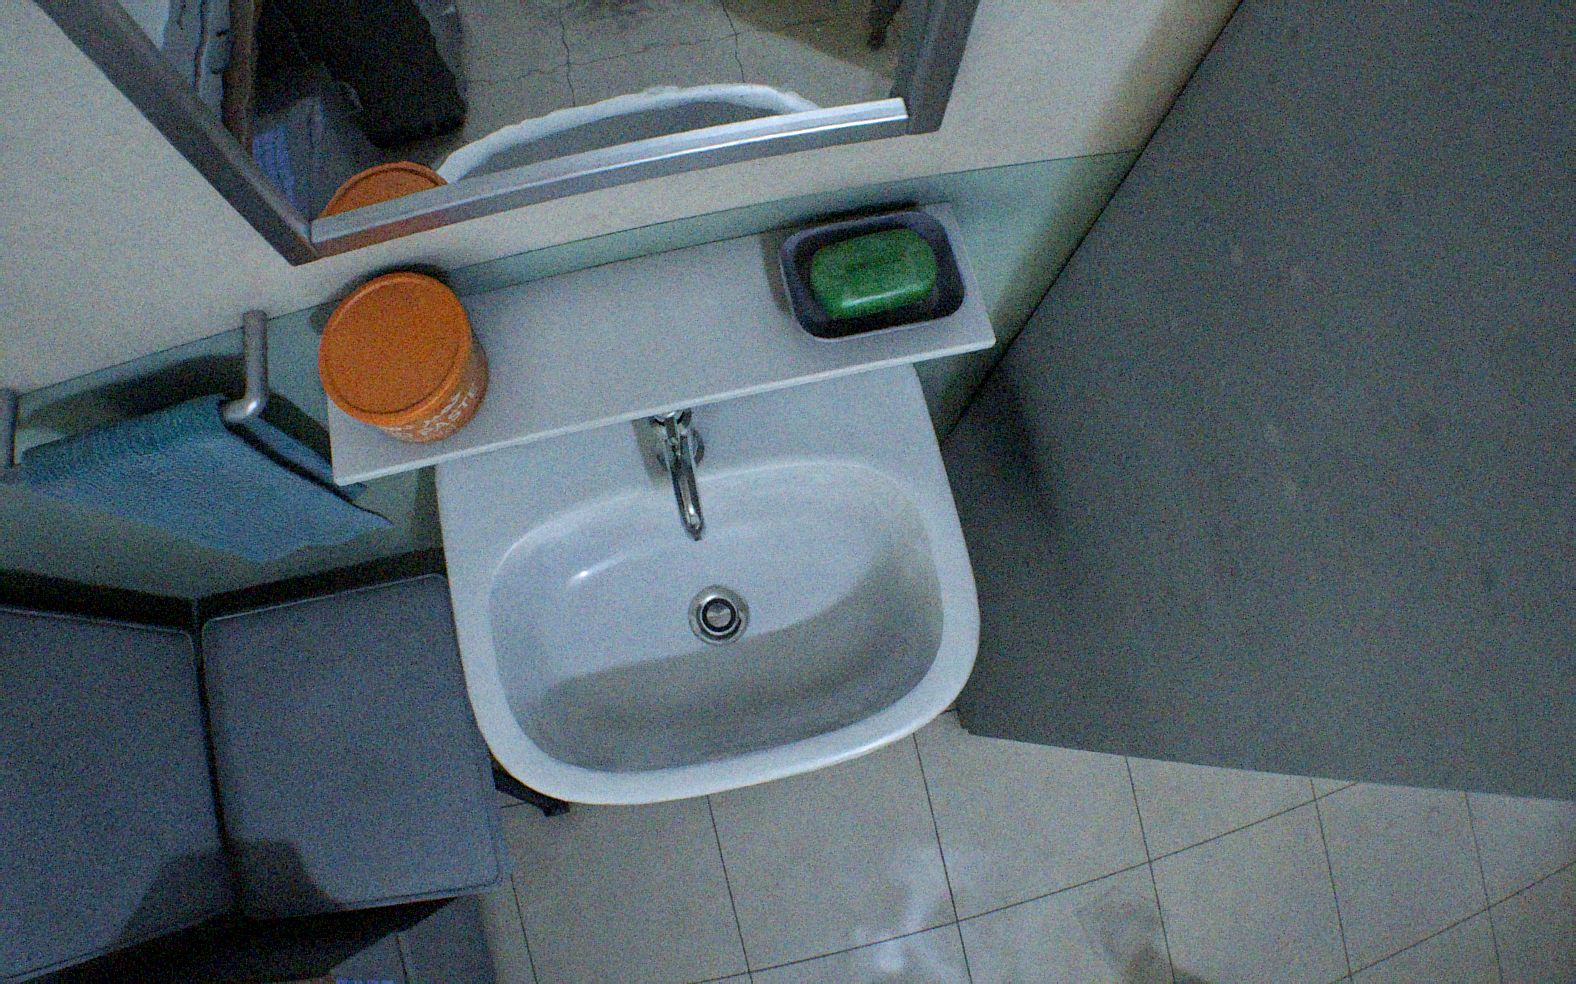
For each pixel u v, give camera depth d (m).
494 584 0.838
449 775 1.149
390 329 0.535
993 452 1.124
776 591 0.975
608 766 0.819
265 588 1.302
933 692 0.818
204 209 0.435
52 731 0.848
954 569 0.845
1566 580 0.317
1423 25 0.325
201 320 0.541
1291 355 0.493
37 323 0.477
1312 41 0.399
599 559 0.965
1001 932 1.548
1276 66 0.433
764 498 0.950
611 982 1.508
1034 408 0.949
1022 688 1.200
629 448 0.864
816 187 0.591
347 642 1.180
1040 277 0.824
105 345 0.529
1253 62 0.451
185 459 0.558
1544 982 1.515
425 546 1.283
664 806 1.589
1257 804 1.610
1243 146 0.485
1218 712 0.666
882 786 1.609
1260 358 0.526
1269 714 0.590
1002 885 1.569
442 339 0.535
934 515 0.857
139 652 1.033
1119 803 1.608
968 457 1.239
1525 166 0.295
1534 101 0.281
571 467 0.858
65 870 0.802
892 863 1.576
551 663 0.928
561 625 0.949
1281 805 1.610
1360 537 0.461
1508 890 1.566
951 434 1.299
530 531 0.844
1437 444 0.386
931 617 0.873
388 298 0.540
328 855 1.117
